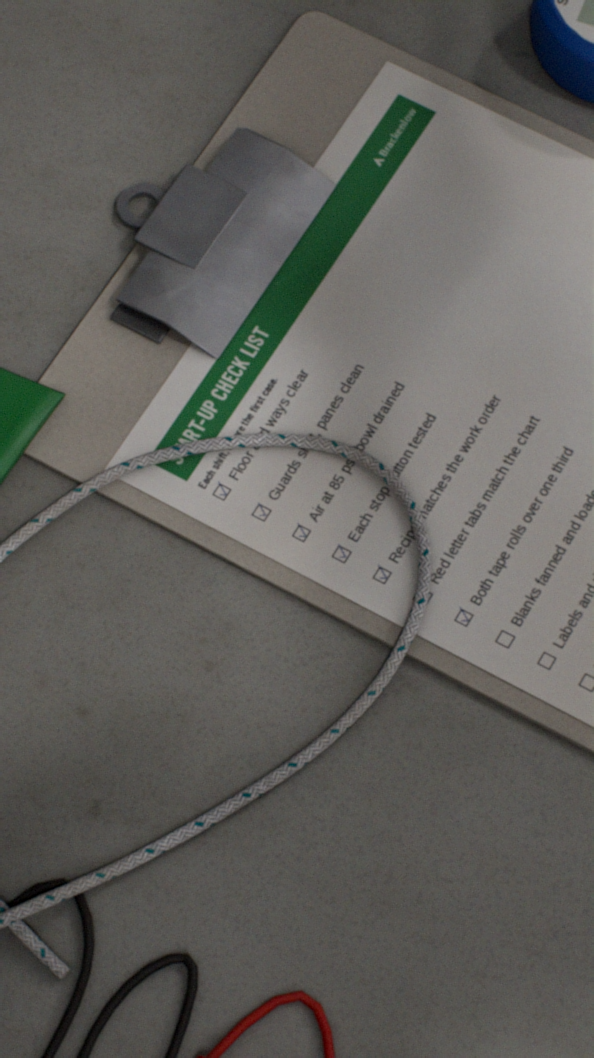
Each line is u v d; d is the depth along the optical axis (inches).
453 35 47.01
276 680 41.93
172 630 42.26
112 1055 39.44
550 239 45.15
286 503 43.05
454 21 47.13
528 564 42.66
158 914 40.34
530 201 45.45
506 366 44.13
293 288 44.70
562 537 42.86
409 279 44.79
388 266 44.89
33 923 40.26
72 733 41.52
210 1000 39.80
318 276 44.80
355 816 41.02
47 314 44.59
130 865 40.47
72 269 44.96
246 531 42.84
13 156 45.86
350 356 44.18
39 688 41.83
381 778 41.28
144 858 40.53
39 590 42.52
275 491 43.14
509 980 39.98
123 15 47.10
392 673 41.78
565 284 44.79
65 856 40.70
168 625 42.29
